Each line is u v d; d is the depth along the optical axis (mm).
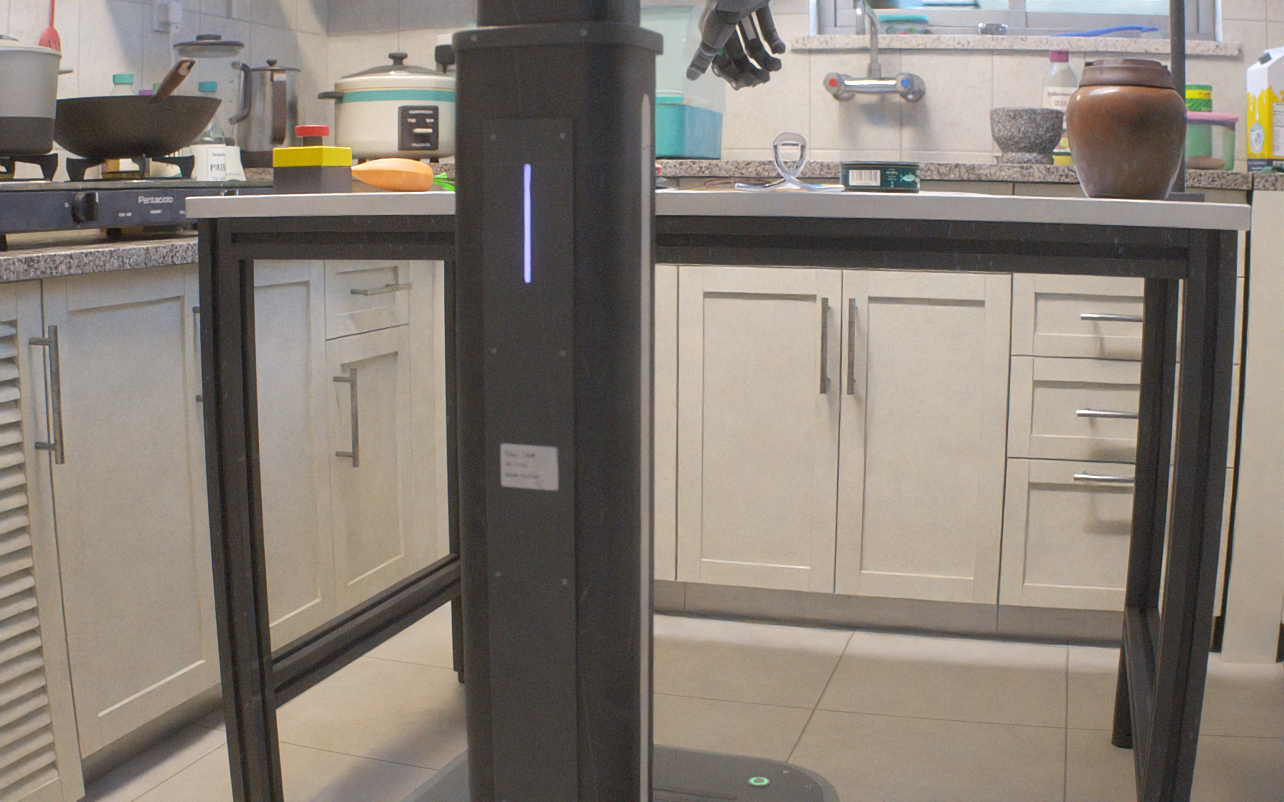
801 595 2550
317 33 3213
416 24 3186
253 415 1554
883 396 2401
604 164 966
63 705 1607
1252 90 2517
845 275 2386
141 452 1779
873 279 2372
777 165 1342
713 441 2504
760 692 2188
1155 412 1842
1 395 1500
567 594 1010
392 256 1432
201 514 1909
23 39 2223
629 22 993
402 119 2630
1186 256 1202
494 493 1020
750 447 2485
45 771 1578
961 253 1254
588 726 1021
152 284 1777
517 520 1016
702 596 2609
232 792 1595
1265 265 2150
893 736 1990
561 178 971
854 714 2084
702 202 1313
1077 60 2752
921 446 2391
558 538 1007
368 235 1450
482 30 977
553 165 972
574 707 1020
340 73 3261
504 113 982
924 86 2852
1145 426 1839
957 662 2313
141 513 1782
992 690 2170
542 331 990
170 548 1848
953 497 2385
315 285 2198
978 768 1859
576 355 986
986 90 2819
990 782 1809
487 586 1034
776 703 2138
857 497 2429
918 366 2376
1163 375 1823
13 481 1523
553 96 968
